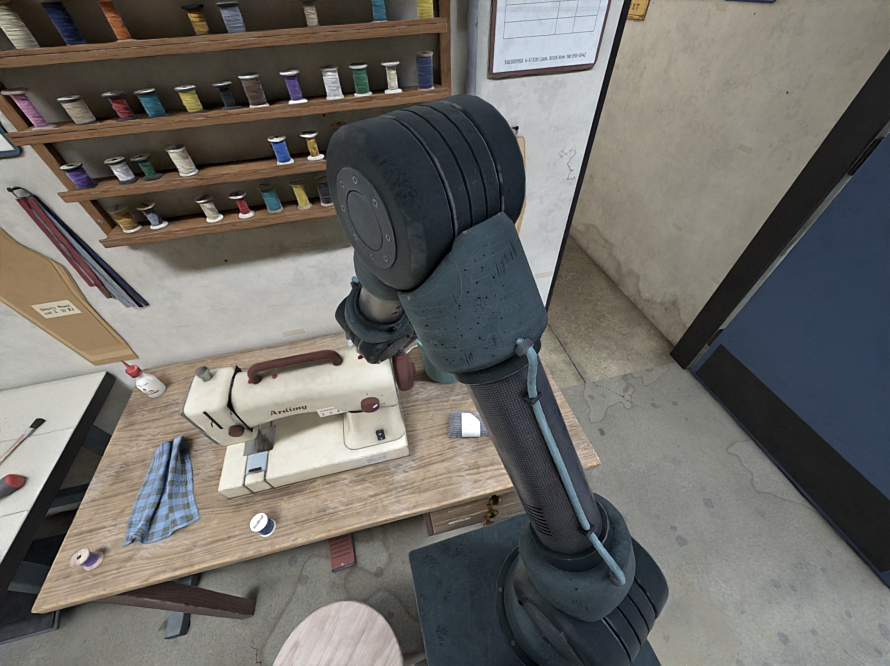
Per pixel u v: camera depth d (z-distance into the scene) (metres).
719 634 1.079
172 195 0.674
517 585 0.380
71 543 0.664
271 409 0.588
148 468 0.761
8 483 0.700
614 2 0.615
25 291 0.736
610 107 2.007
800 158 1.186
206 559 0.636
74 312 0.794
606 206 2.207
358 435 0.691
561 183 0.849
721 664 1.033
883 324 1.025
